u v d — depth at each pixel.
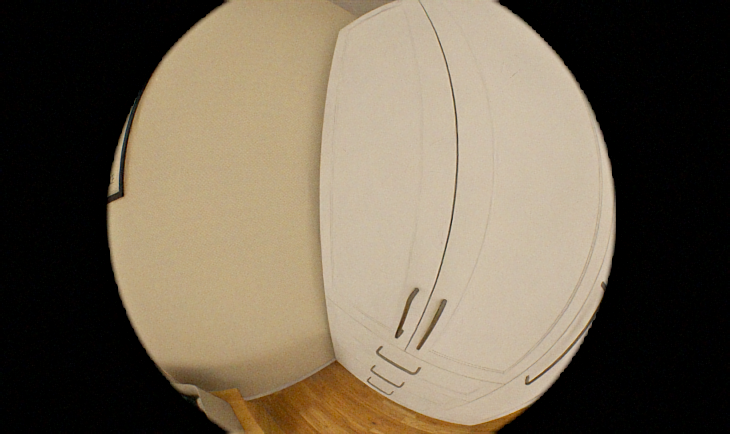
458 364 0.198
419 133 0.239
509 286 0.152
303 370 0.586
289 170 0.425
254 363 0.342
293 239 0.482
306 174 0.473
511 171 0.142
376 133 0.304
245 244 0.356
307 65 0.333
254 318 0.379
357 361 0.534
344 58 0.321
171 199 0.156
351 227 0.404
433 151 0.225
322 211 0.483
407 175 0.274
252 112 0.281
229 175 0.288
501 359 0.119
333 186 0.434
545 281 0.095
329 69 0.400
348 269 0.443
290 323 0.506
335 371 0.704
